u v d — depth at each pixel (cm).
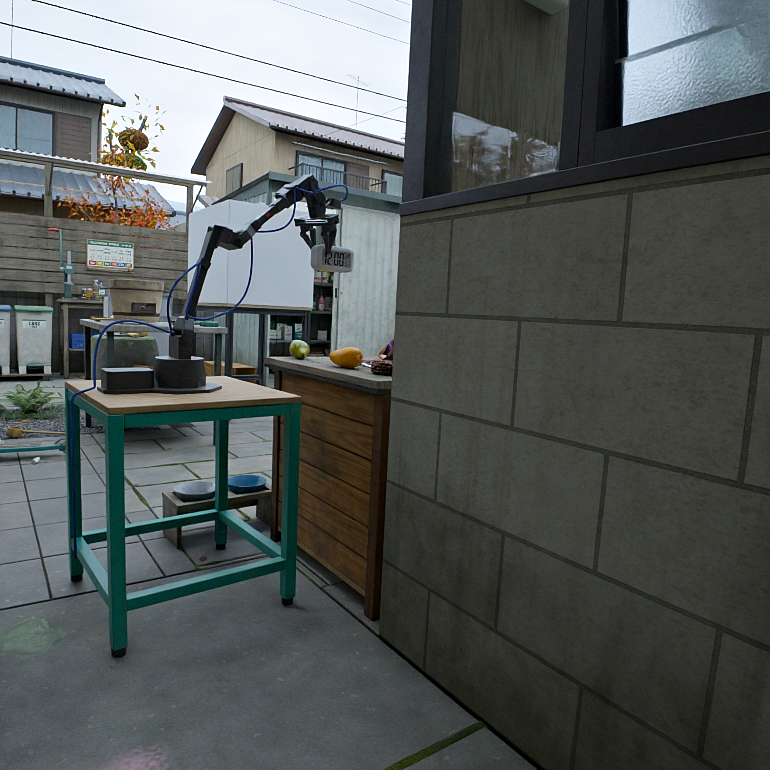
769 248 69.9
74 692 114.3
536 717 102.2
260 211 397.8
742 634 73.4
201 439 343.9
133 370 142.0
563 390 96.1
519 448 104.2
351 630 144.5
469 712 122.9
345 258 179.8
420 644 129.4
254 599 157.4
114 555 123.9
